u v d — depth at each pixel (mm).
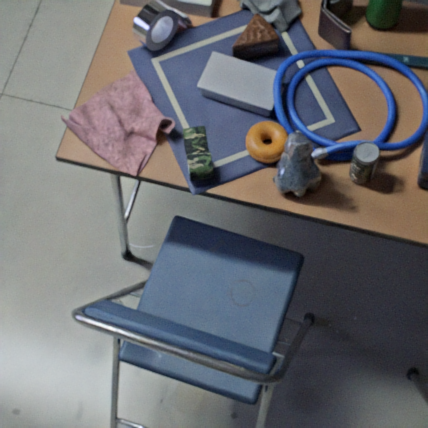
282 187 2054
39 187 2891
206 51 2250
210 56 2244
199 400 2622
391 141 2149
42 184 2895
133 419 2602
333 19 2175
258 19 2203
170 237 2328
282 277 2283
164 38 2237
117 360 2288
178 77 2221
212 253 2310
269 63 2234
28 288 2759
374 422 2593
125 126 2164
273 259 2302
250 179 2113
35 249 2808
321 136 2134
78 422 2600
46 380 2648
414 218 2071
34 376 2653
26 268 2784
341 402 2616
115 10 2301
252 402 2167
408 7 2297
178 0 2251
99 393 2632
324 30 2228
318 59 2220
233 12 2296
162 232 2827
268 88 2158
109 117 2149
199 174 2072
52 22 3136
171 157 2137
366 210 2080
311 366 2658
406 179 2110
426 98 2173
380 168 2121
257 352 1945
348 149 2105
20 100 3016
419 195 2093
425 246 2056
